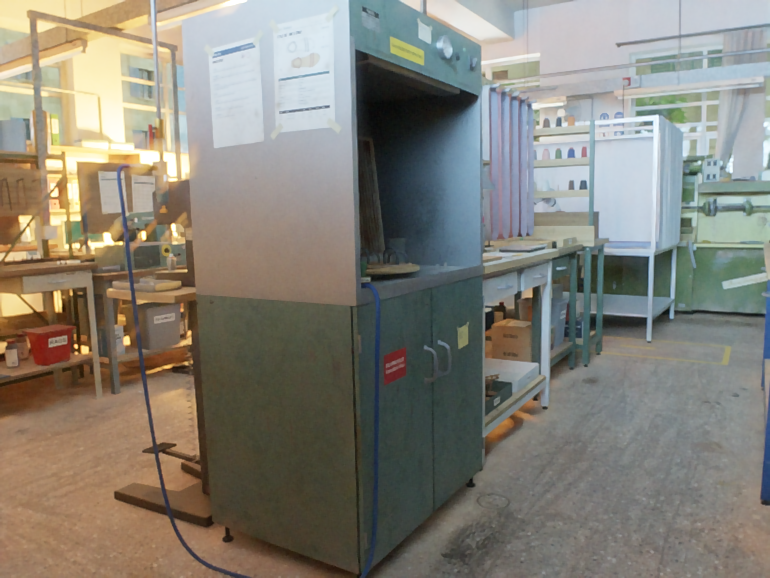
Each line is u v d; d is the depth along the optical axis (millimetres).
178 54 7770
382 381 1785
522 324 3720
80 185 4215
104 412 3518
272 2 1676
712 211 6080
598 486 2447
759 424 3071
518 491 2427
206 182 1897
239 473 1983
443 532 2127
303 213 1708
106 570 1913
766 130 6923
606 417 3261
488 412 2761
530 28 8048
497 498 2372
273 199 1760
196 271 1971
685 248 6061
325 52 1602
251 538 2110
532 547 2013
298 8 1632
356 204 1627
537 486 2466
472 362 2339
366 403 1717
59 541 2089
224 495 2037
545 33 7953
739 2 6746
